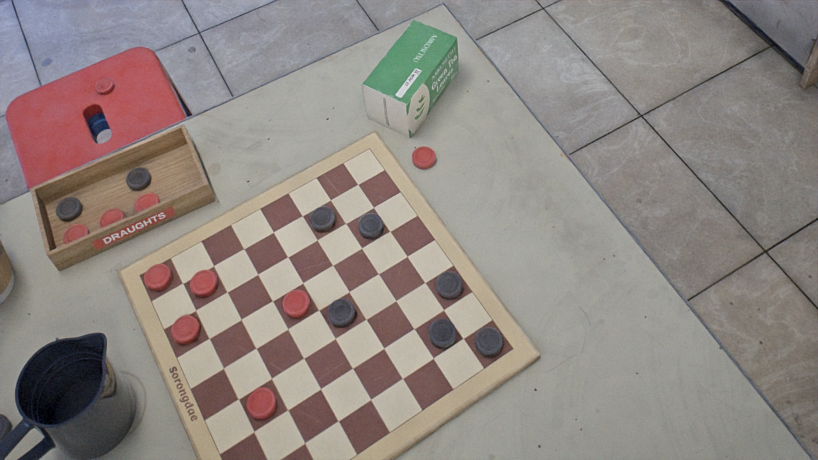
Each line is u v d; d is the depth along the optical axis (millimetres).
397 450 929
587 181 1146
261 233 1106
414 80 1174
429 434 948
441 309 1029
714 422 942
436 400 961
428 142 1197
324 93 1261
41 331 1045
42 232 1086
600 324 1019
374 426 946
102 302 1066
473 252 1086
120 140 1518
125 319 1050
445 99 1244
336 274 1064
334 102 1250
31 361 914
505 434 944
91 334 928
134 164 1185
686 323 1015
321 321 1026
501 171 1161
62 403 980
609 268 1064
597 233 1096
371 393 969
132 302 1053
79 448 914
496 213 1121
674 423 944
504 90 1250
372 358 995
